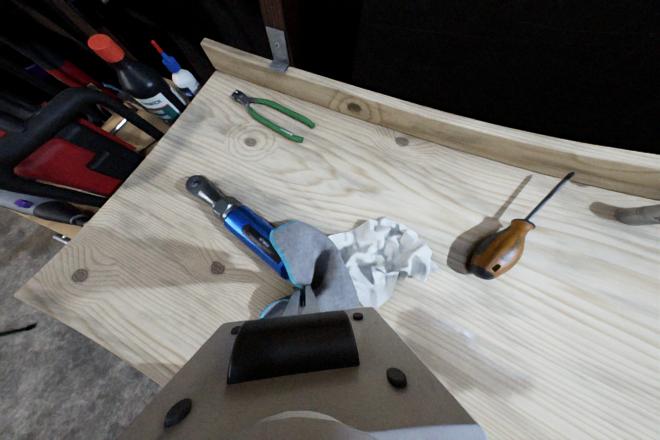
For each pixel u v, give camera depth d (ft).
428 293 0.775
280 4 0.780
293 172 0.979
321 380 0.208
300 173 0.975
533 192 0.870
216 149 1.052
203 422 0.179
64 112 0.849
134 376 3.462
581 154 0.760
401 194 0.906
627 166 0.750
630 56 0.763
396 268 0.738
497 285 0.770
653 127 0.915
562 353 0.705
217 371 0.238
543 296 0.754
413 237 0.750
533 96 0.934
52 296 0.874
